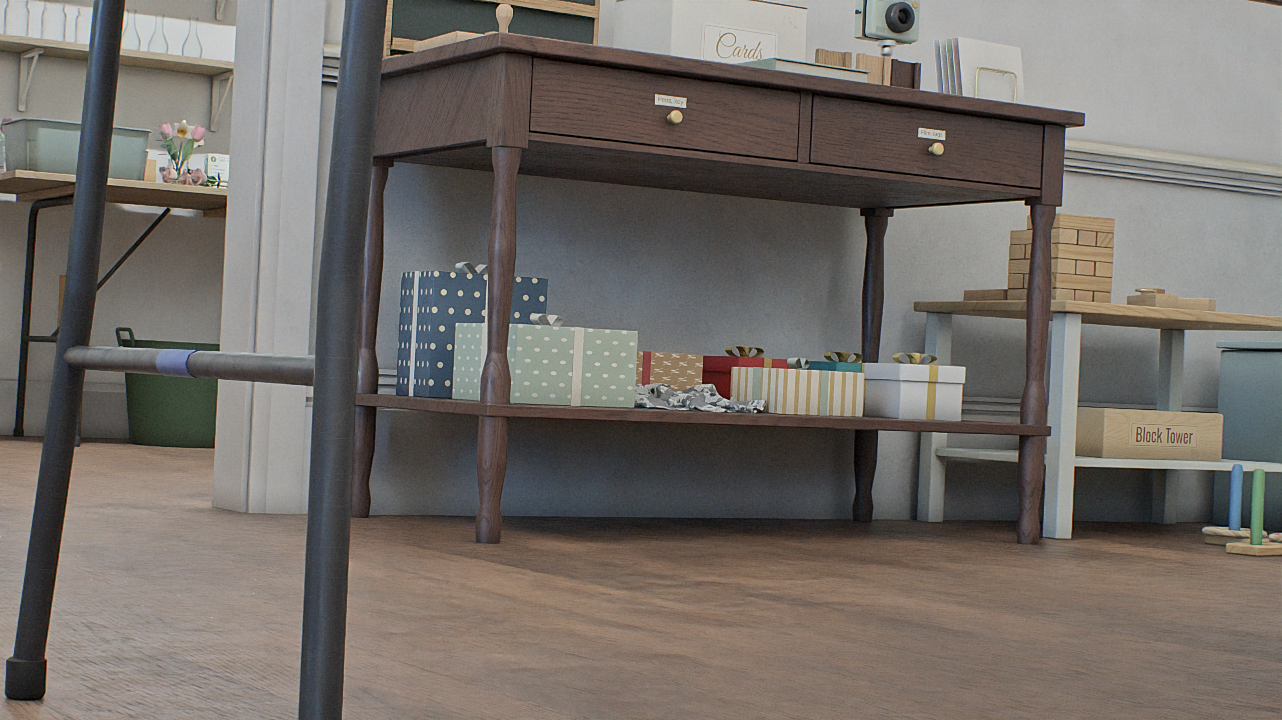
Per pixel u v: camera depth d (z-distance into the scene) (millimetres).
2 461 5172
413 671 1956
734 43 4016
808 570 3220
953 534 4189
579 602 2614
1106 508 4886
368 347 3871
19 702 1681
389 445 3975
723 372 4124
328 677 1210
